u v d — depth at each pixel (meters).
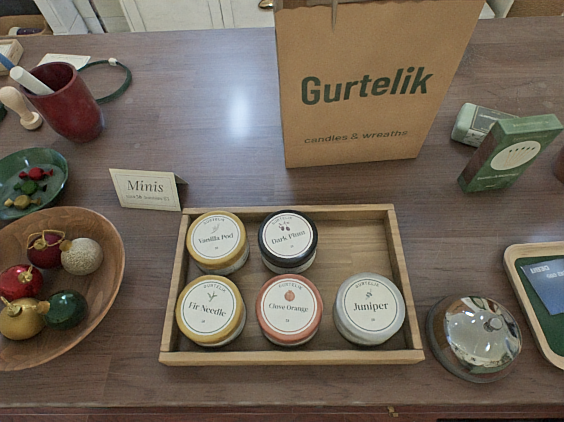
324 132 0.423
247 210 0.413
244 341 0.359
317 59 0.334
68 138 0.501
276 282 0.349
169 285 0.400
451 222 0.428
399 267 0.369
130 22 1.823
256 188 0.465
